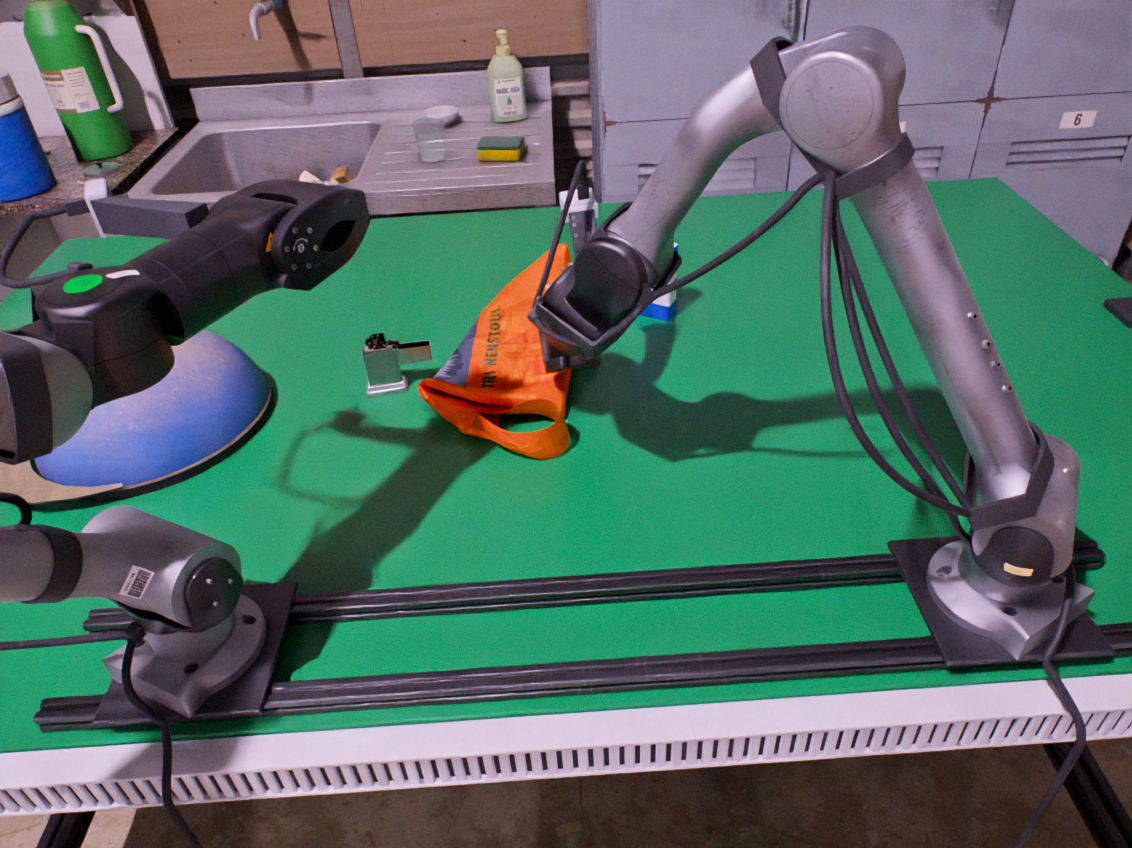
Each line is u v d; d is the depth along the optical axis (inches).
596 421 37.63
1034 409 36.70
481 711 26.01
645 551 31.09
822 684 26.16
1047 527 22.83
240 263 23.51
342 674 27.38
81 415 19.92
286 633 28.86
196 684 25.25
